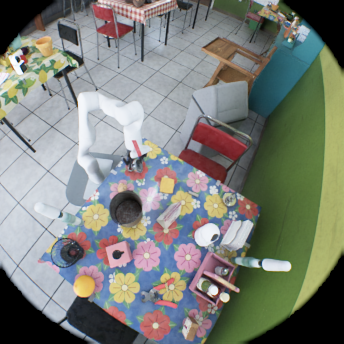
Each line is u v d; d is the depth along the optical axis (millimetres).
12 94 1140
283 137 1391
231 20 3915
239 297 754
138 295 664
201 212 862
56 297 1147
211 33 3356
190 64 2693
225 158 1932
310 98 1222
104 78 2307
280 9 3272
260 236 922
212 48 1612
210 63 2783
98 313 820
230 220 860
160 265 730
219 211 875
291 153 1107
